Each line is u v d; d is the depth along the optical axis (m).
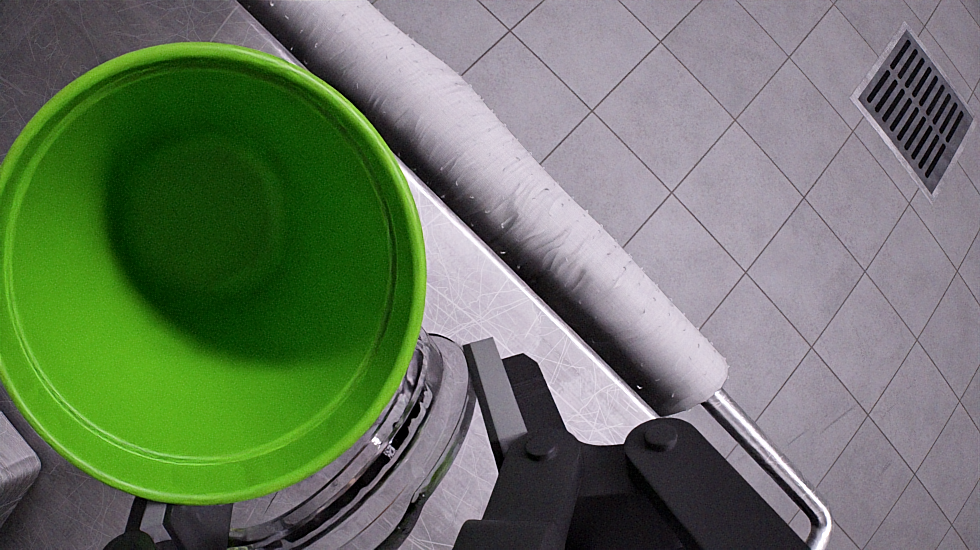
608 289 0.405
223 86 0.140
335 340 0.161
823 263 1.373
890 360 1.391
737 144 1.354
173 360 0.170
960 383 1.428
